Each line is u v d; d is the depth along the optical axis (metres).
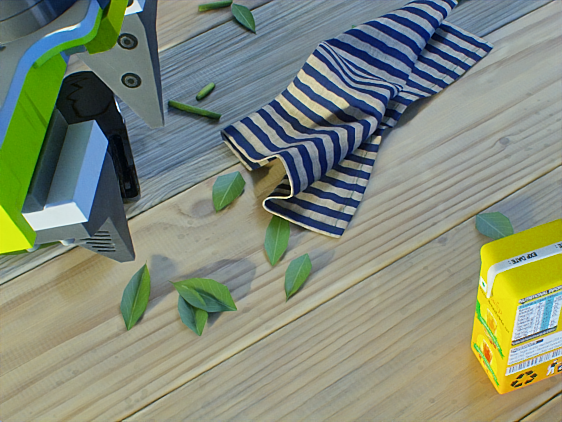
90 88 0.863
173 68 0.932
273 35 0.953
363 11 0.967
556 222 0.670
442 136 0.867
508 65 0.915
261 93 0.907
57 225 0.385
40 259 0.807
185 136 0.880
